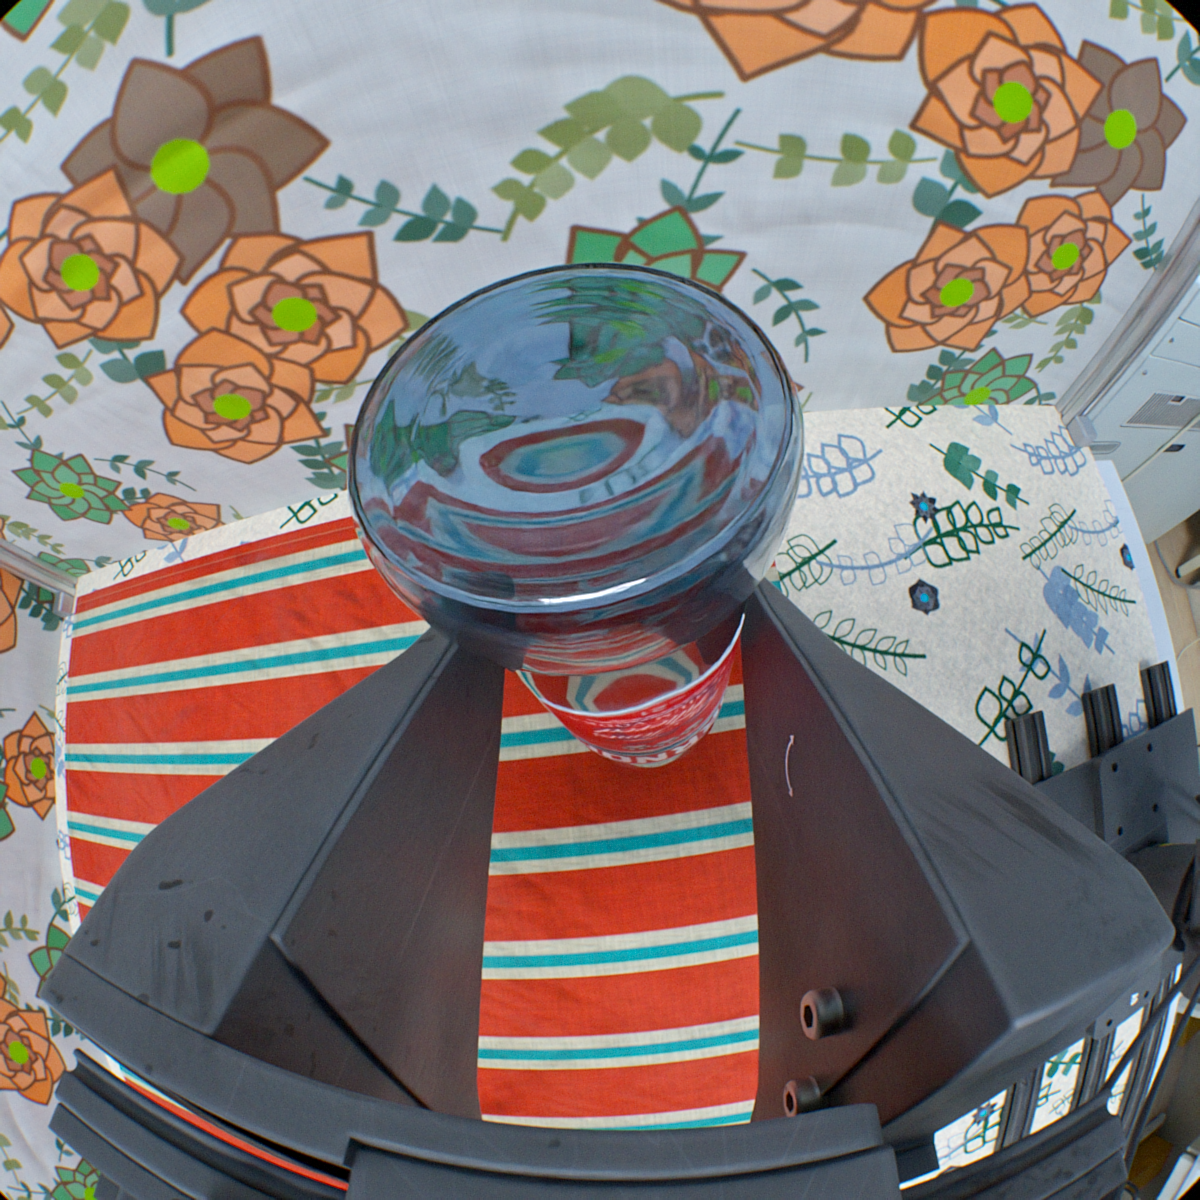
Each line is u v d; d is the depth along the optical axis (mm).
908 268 212
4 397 165
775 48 110
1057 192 141
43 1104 122
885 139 142
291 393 255
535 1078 234
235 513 353
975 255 195
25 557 309
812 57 112
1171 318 260
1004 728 262
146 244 138
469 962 69
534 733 295
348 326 222
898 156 149
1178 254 133
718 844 267
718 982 243
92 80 55
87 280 137
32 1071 137
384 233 178
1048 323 233
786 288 231
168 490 305
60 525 297
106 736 325
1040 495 300
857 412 332
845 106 131
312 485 343
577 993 249
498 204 176
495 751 87
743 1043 229
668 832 272
